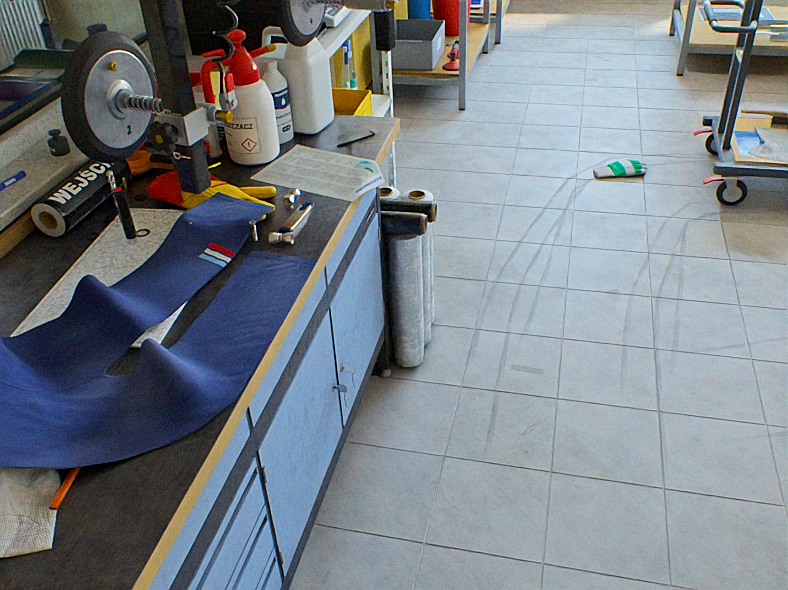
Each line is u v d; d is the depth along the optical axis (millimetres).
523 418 2349
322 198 1790
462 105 4342
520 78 4741
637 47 5115
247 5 2150
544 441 2267
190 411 1204
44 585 974
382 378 2528
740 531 1981
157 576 1098
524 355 2591
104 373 1305
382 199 2323
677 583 1868
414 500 2111
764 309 2737
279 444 1553
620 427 2300
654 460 2189
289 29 1817
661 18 5617
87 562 999
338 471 2209
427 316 2584
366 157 1961
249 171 1925
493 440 2280
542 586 1878
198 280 1519
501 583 1890
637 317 2732
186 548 1181
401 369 2560
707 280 2898
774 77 4561
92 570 989
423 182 3660
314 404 1760
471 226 3304
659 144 3883
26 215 1715
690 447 2223
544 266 3026
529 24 5646
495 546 1978
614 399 2399
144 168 1920
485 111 4337
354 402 2134
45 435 1155
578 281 2931
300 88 2009
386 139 2046
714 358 2535
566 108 4319
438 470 2195
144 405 1232
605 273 2967
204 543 1249
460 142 4012
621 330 2676
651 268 2980
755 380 2441
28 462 1090
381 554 1974
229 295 1478
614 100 4383
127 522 1049
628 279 2927
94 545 1020
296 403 1632
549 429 2306
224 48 2241
